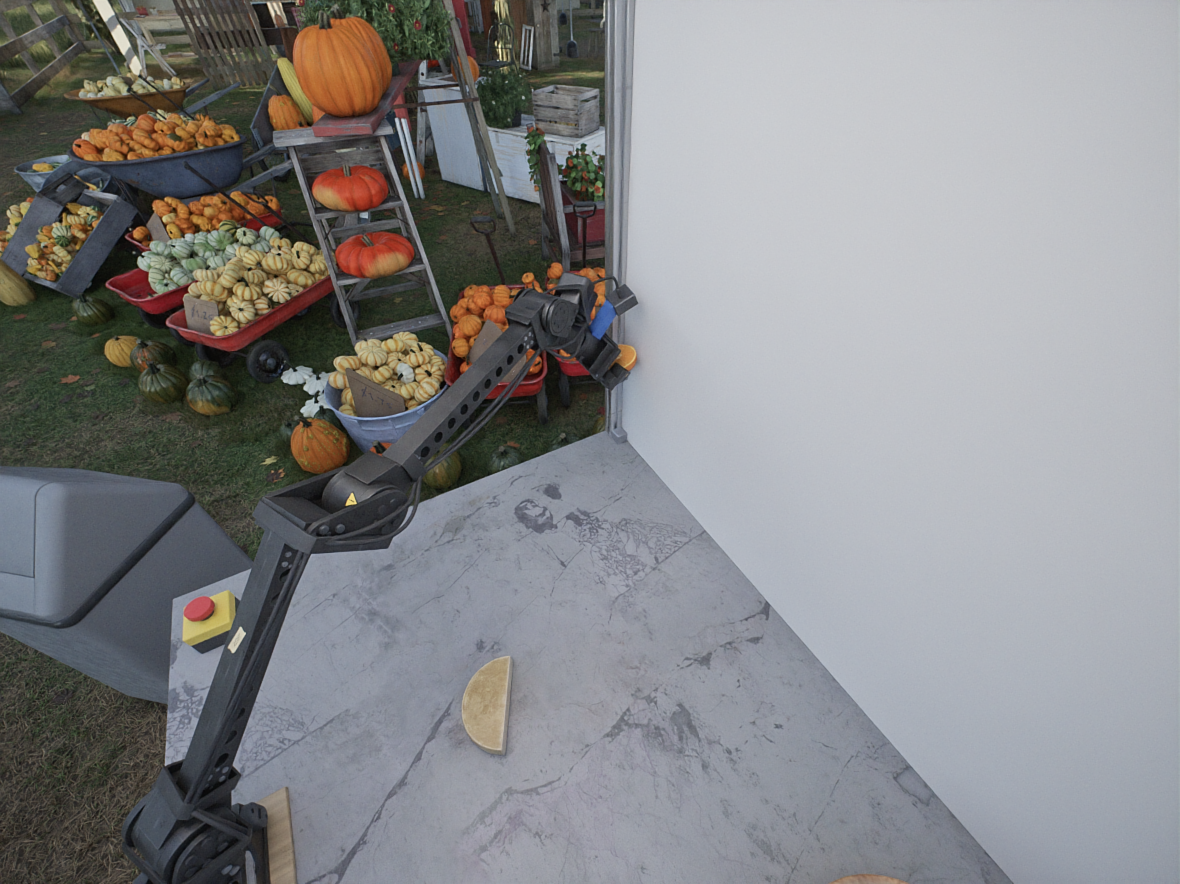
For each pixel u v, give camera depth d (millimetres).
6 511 1037
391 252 2258
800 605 813
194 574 1348
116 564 1151
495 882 634
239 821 589
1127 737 448
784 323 625
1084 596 437
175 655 844
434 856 653
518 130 4098
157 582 1251
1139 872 484
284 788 700
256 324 2475
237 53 8008
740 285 670
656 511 1043
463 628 870
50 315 3184
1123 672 432
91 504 1086
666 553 971
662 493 1077
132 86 5009
